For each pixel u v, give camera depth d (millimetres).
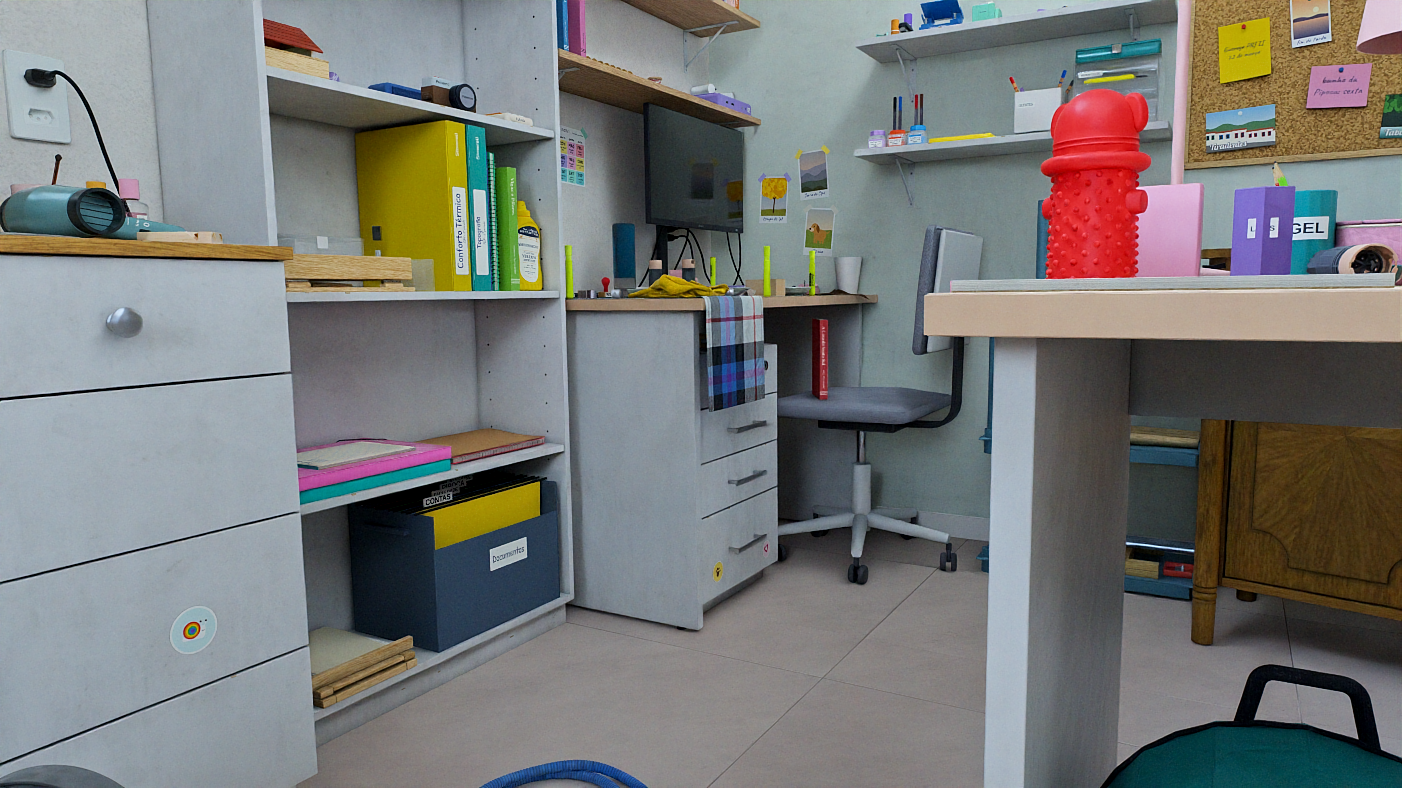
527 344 2029
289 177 1675
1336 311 423
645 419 2005
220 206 1418
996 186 2586
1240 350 981
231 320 1151
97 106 1407
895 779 1392
